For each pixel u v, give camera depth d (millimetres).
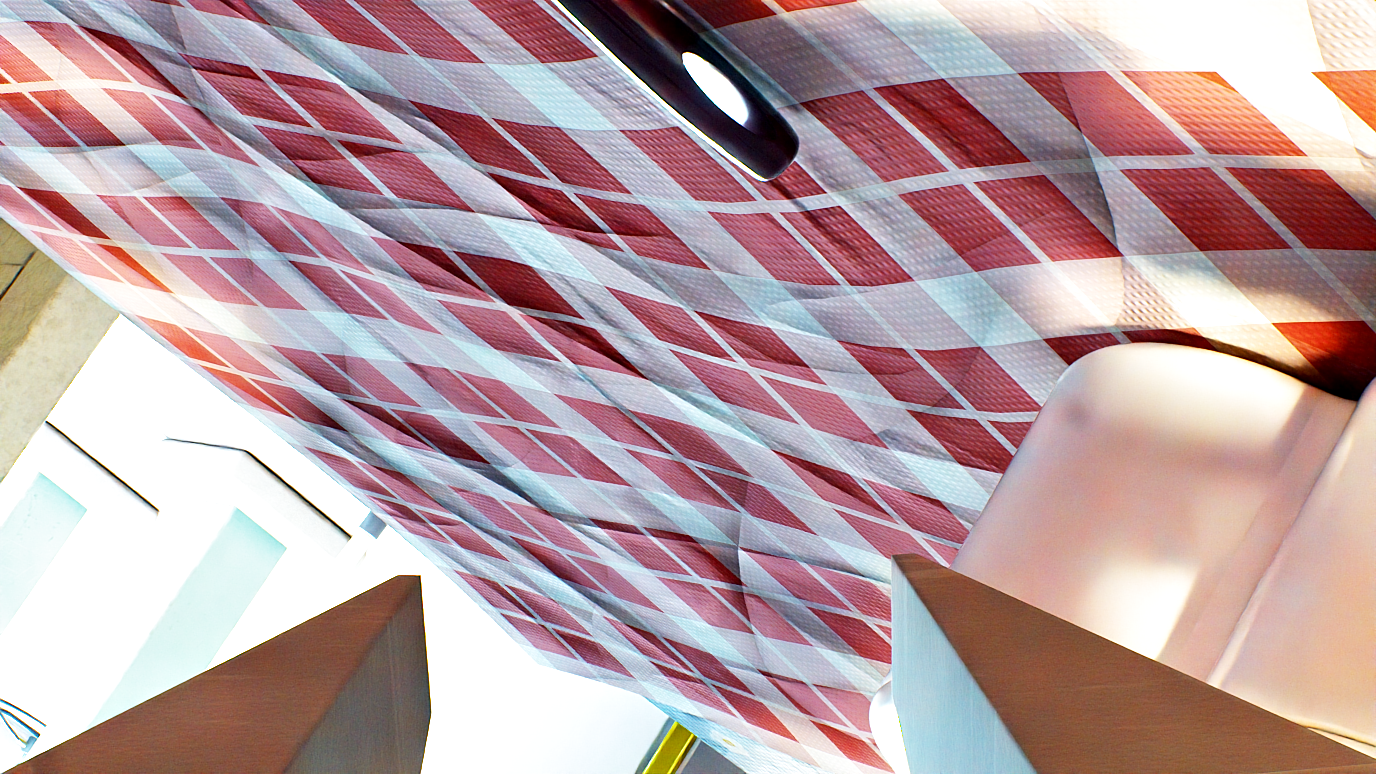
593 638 546
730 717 541
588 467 469
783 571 461
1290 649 279
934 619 200
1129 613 304
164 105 430
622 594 513
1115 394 320
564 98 359
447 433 492
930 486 401
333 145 406
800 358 387
